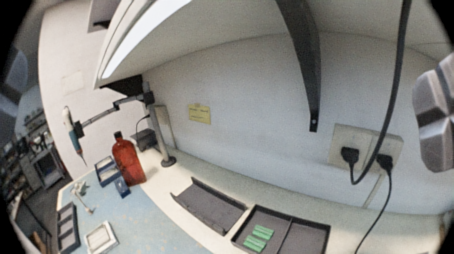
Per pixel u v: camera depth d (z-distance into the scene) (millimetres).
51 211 840
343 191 292
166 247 257
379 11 52
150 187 460
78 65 872
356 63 185
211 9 113
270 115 346
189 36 206
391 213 192
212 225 295
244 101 374
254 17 149
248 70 330
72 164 966
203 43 288
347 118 238
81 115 1039
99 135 1263
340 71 213
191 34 196
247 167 466
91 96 1108
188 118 549
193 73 439
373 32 113
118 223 301
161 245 261
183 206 360
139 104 1654
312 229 261
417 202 126
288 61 268
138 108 1653
